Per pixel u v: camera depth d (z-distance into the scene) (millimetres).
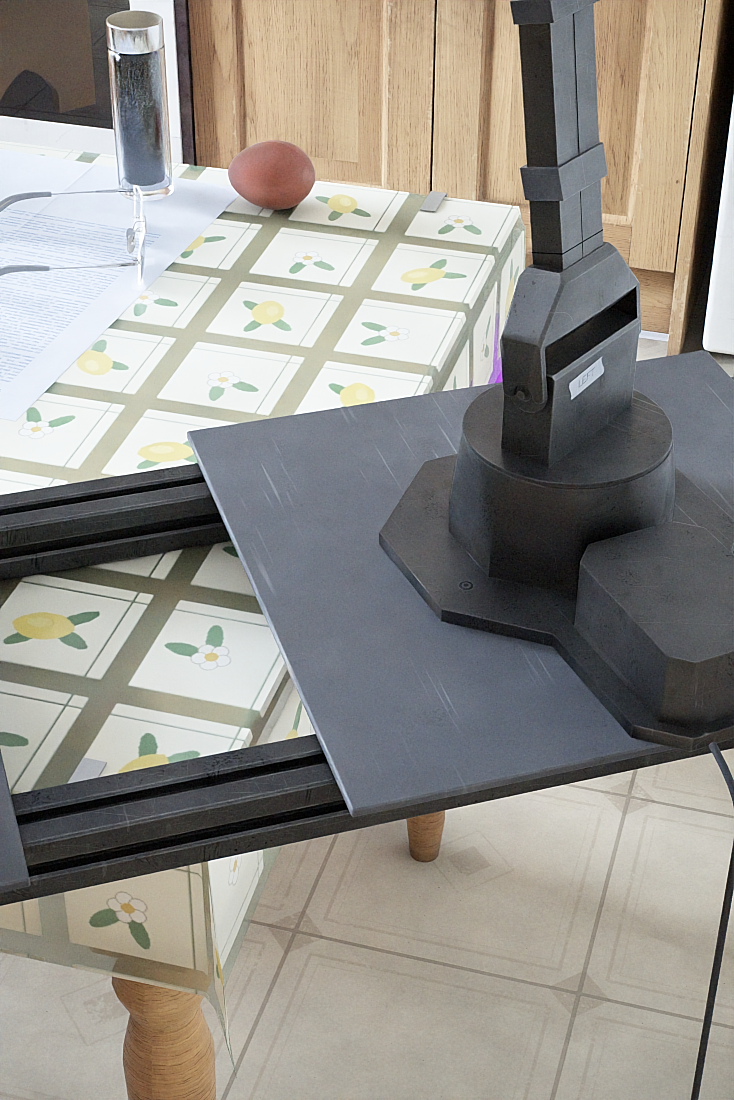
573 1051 1819
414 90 2781
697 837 2061
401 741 989
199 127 2915
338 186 1666
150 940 1056
